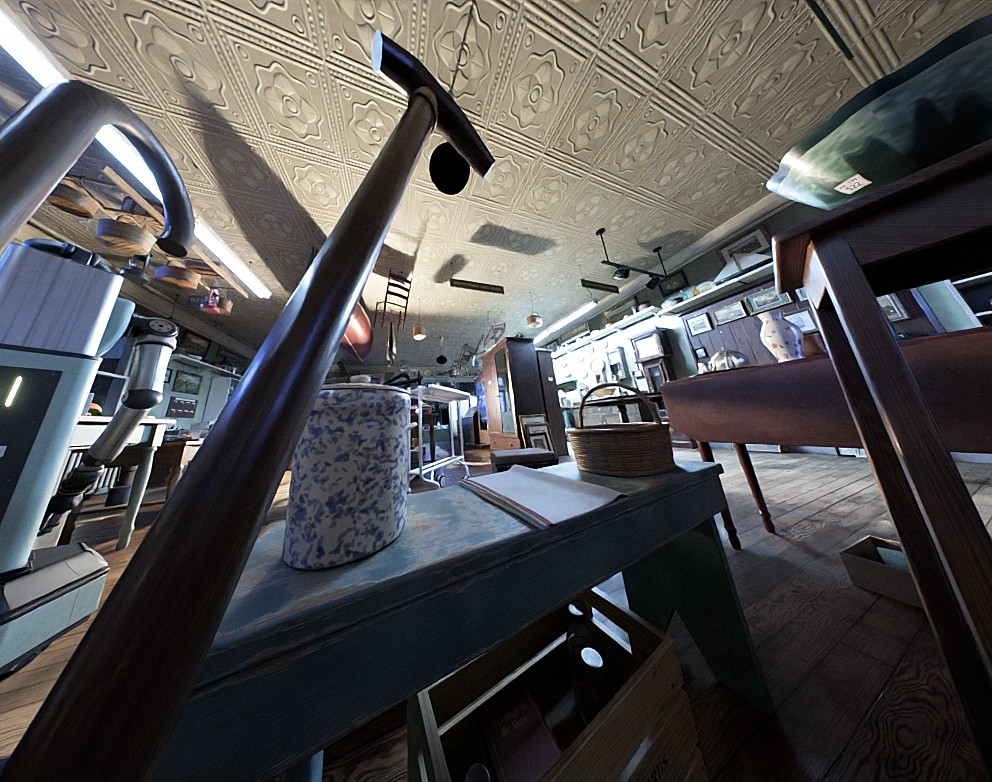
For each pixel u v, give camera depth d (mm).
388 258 3159
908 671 461
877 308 289
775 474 1769
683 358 3465
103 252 2732
